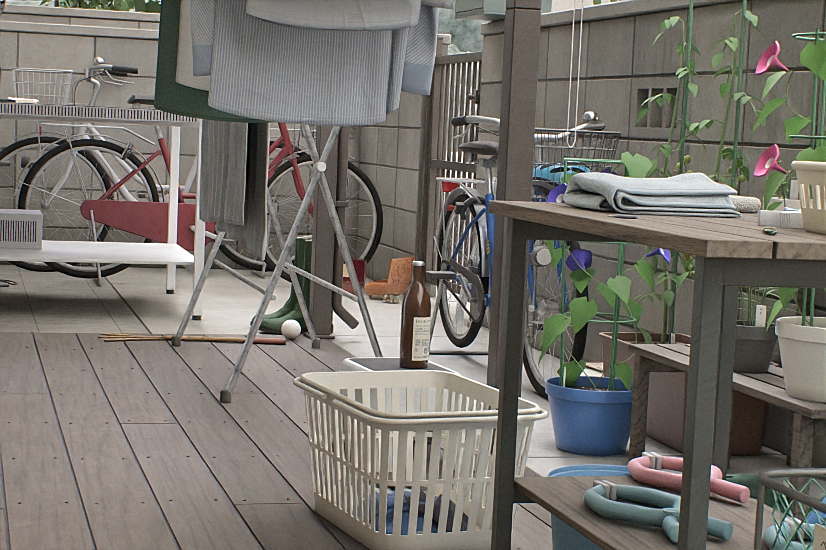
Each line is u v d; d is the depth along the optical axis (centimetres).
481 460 303.0
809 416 312.0
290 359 545.5
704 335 179.9
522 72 387.8
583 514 226.2
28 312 644.1
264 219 473.0
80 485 347.6
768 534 210.5
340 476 339.1
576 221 211.7
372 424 297.7
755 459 413.0
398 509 298.7
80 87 837.3
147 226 761.4
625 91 526.6
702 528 182.3
